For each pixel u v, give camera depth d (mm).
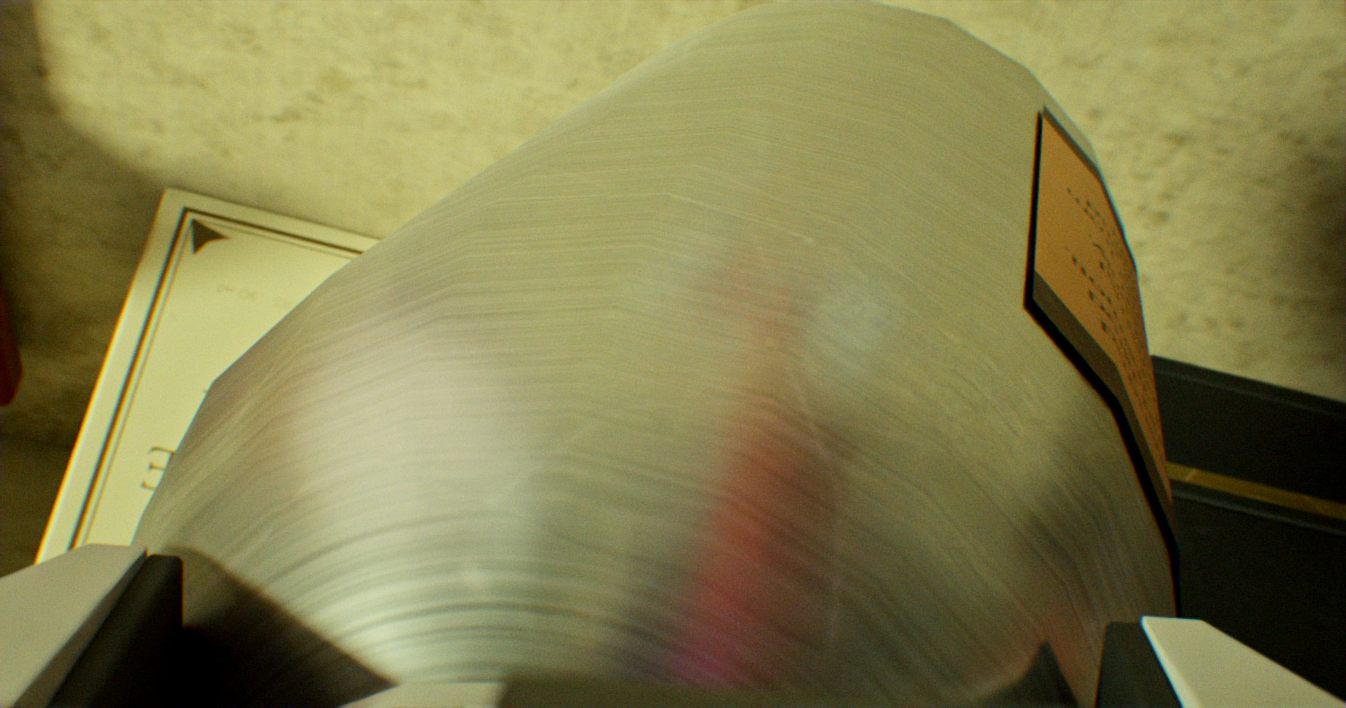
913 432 117
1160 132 354
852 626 108
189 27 368
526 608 107
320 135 388
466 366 115
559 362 114
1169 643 110
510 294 122
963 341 127
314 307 132
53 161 406
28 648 98
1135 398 160
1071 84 348
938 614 109
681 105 172
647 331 117
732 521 108
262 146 393
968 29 341
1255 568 383
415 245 133
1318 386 406
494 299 122
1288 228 369
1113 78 345
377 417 113
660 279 122
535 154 164
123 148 399
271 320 395
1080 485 126
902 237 139
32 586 107
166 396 382
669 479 109
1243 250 376
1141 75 344
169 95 384
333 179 398
